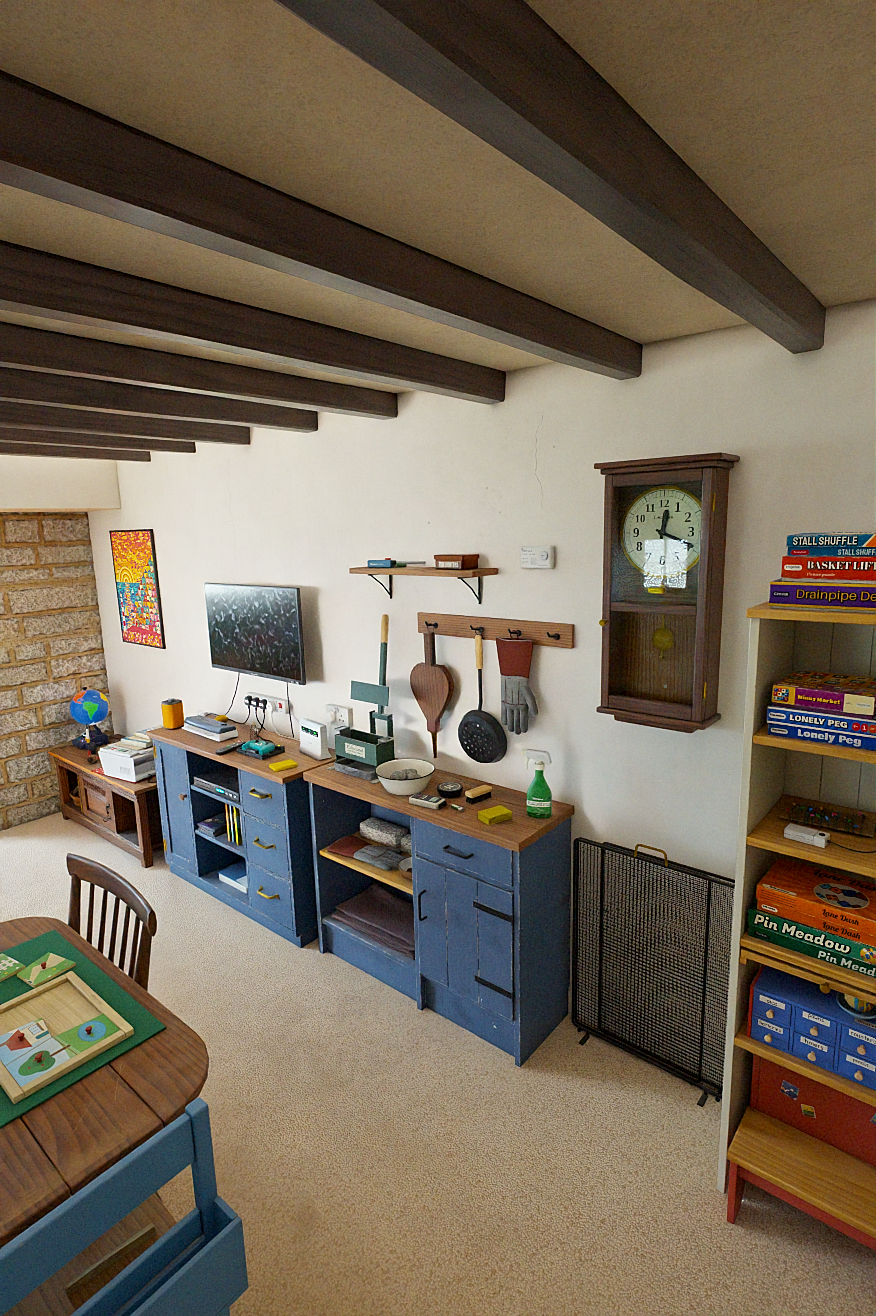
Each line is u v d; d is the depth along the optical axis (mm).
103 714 4285
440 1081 2189
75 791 4244
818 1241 1674
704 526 1775
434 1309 1553
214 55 711
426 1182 1854
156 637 4005
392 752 2664
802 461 1725
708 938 2036
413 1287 1599
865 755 1422
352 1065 2265
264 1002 2580
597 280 1410
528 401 2198
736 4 661
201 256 1227
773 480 1775
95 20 657
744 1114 1792
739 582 1869
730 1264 1628
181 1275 1042
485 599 2435
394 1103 2111
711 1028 2097
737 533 1853
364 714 2953
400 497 2619
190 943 2964
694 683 1859
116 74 735
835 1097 1673
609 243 1223
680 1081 2161
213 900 3304
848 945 1523
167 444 3343
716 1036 2129
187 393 2400
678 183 944
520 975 2174
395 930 2666
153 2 637
